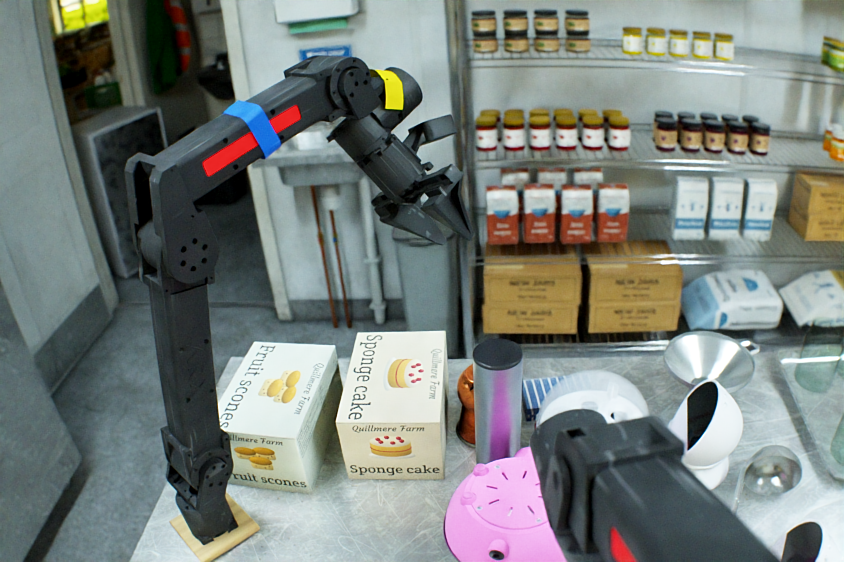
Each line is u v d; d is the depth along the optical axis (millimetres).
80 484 1973
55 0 10066
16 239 2197
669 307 2233
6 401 1565
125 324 2888
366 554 709
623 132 1900
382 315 2736
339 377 922
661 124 1883
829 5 1865
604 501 300
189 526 708
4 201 2109
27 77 2168
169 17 3466
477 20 1772
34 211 2311
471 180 2382
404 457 789
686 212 2072
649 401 900
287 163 2062
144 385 2467
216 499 685
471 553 580
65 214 2532
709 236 2112
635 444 342
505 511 587
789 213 2189
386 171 731
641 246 2339
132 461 2081
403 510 766
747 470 723
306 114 641
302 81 634
